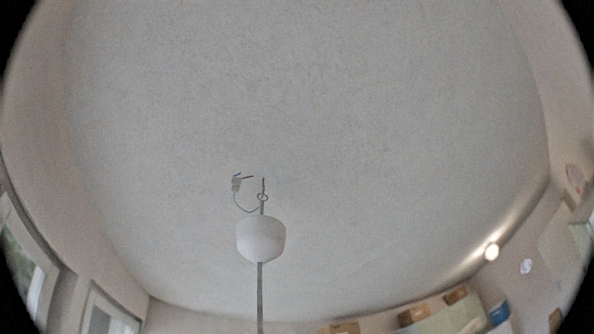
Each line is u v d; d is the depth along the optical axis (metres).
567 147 0.299
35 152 0.156
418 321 1.323
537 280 0.800
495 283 1.621
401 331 1.339
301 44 0.316
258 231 0.294
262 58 0.324
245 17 0.277
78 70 0.231
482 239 1.042
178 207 0.501
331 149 0.444
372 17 0.290
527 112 0.420
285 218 0.554
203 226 0.551
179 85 0.328
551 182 0.989
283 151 0.435
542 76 0.258
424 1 0.259
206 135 0.395
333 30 0.304
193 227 0.552
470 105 0.402
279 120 0.395
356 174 0.490
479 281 1.963
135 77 0.296
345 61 0.339
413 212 0.616
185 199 0.487
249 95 0.360
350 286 0.935
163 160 0.414
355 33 0.309
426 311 1.425
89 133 0.333
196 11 0.254
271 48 0.316
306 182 0.488
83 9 0.143
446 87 0.373
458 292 1.699
